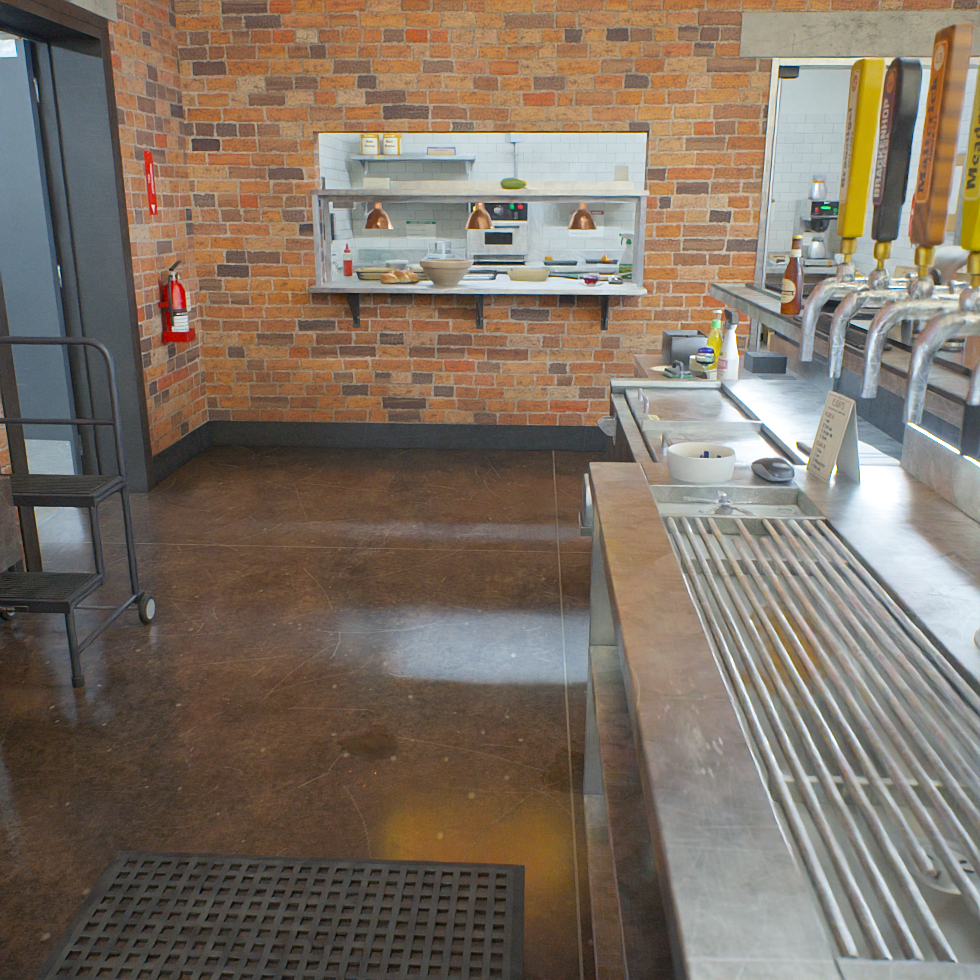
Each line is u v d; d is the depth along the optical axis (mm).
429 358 5471
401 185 5325
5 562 2360
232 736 2577
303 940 1852
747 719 931
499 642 3136
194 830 2190
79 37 4101
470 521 4332
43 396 4591
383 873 2037
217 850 2123
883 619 1157
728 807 786
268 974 1771
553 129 5083
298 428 5625
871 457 2057
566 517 4392
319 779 2386
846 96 7842
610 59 4971
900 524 1486
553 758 2479
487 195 5037
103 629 2987
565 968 1797
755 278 5242
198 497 4674
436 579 3661
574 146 8059
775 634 1110
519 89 5035
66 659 3010
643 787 865
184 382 5240
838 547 1400
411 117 5102
